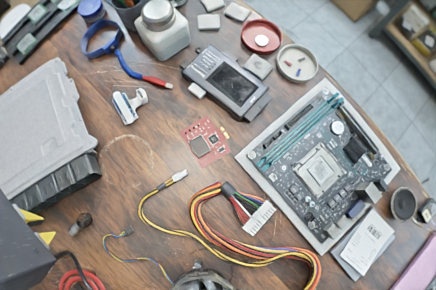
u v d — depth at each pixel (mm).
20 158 351
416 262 361
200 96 375
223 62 369
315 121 364
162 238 384
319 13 1346
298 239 379
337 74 1330
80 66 397
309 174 363
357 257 365
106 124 392
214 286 329
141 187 387
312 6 1349
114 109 392
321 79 386
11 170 351
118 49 387
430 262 359
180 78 391
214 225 383
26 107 357
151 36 334
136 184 387
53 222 389
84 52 387
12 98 361
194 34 394
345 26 1339
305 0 1351
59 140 350
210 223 383
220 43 392
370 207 377
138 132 390
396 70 1322
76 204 389
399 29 1152
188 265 381
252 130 386
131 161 389
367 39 1333
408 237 373
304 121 364
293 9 1350
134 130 390
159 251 383
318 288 375
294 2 1352
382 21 1160
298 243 379
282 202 372
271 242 380
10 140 355
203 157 385
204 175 385
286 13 1350
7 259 176
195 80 369
